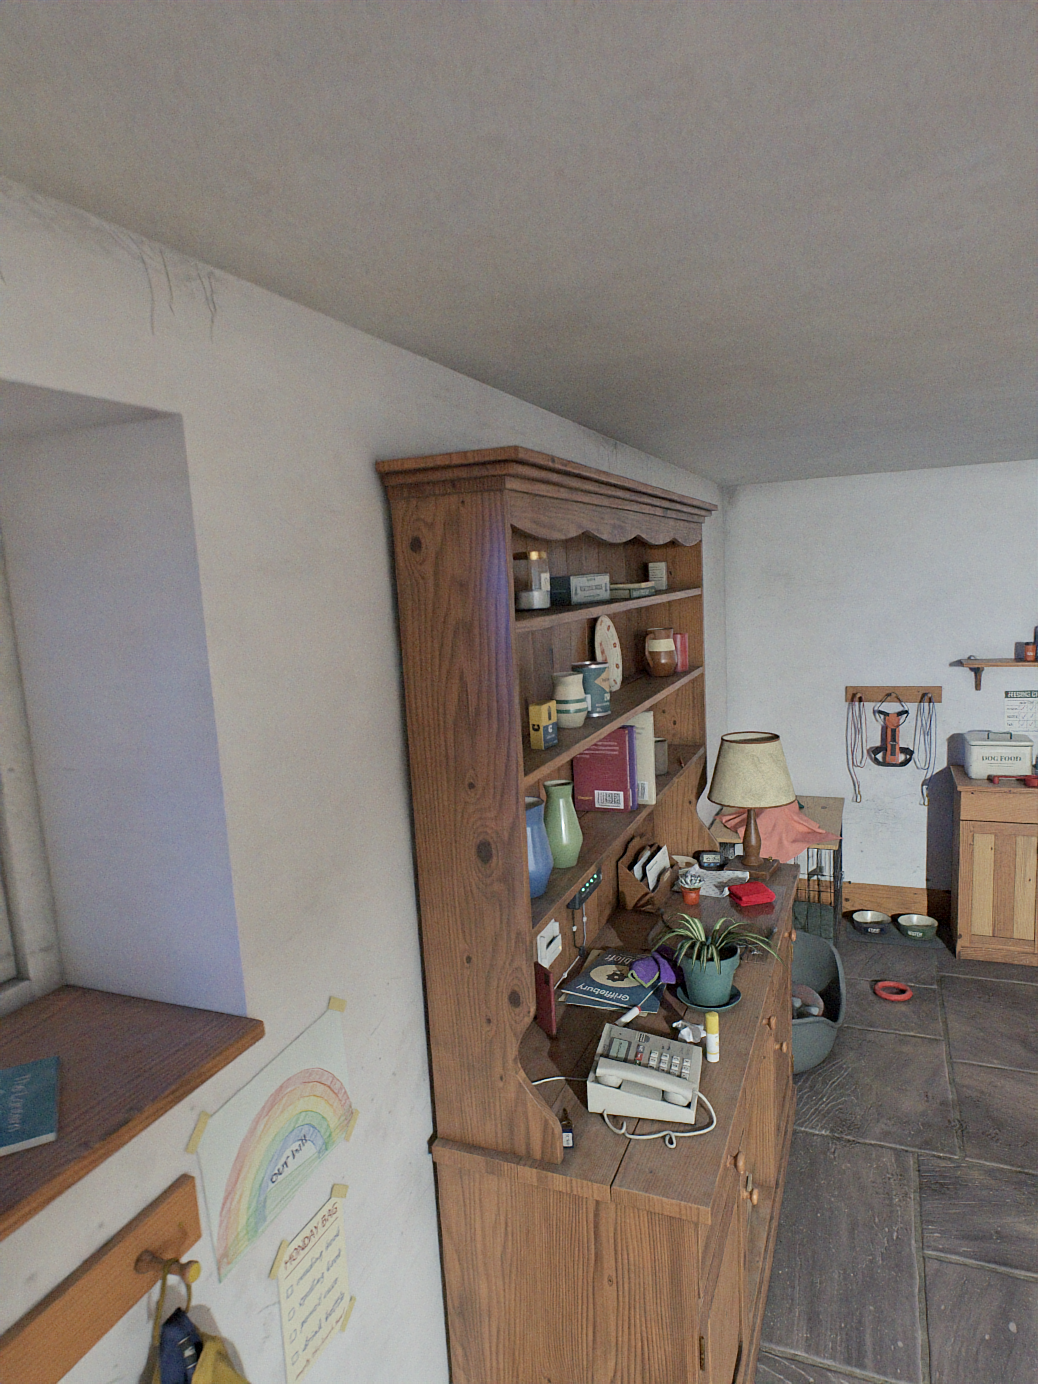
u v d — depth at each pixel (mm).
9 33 589
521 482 1339
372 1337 1383
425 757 1419
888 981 3715
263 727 1127
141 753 1100
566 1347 1486
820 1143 2751
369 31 608
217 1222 1051
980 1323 2081
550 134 764
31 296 815
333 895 1274
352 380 1310
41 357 825
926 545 4078
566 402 1981
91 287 877
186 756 1072
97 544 1073
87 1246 881
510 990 1427
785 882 2654
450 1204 1533
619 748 2071
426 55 639
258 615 1116
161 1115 932
